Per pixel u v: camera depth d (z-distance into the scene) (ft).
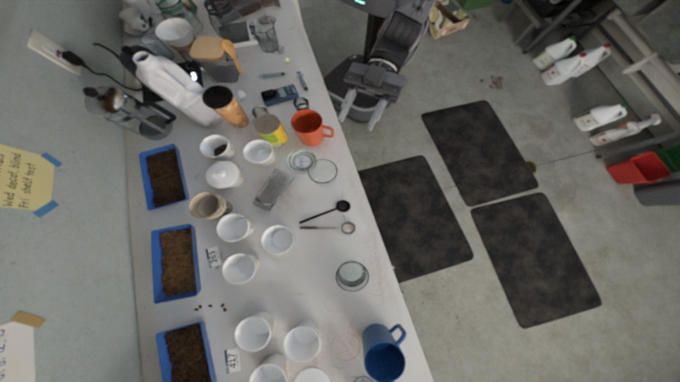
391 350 1.779
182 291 1.945
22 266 1.334
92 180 1.932
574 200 5.206
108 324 1.692
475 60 6.377
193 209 1.868
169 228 2.050
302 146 2.388
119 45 2.744
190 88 1.967
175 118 2.288
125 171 2.300
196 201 1.909
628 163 4.933
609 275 4.728
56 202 1.617
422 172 5.353
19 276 1.308
